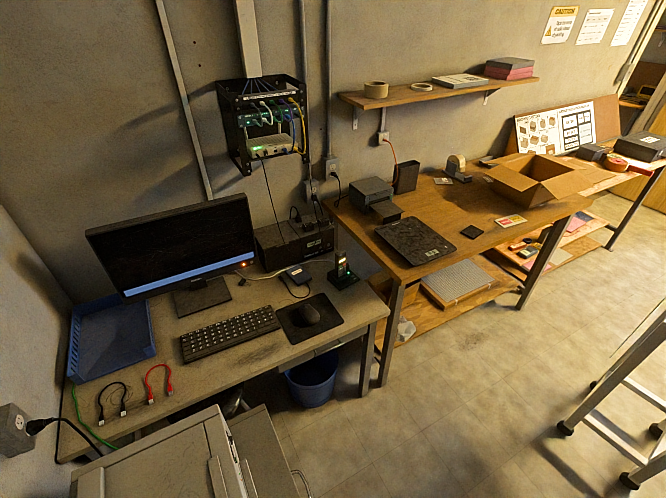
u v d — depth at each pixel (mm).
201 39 1129
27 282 1115
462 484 1522
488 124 2072
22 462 813
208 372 1151
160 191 1342
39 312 1127
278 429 1707
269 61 1269
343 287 1455
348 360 2022
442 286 2191
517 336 2165
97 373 1142
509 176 1673
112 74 1068
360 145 1692
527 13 1737
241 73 1246
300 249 1558
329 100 1453
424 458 1605
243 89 1277
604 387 1420
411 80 1623
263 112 1166
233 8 1124
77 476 761
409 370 1971
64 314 1309
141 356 1195
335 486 1514
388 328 1577
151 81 1127
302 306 1352
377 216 1639
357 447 1642
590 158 2242
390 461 1594
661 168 2402
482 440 1669
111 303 1368
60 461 945
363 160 1755
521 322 2255
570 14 1885
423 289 2203
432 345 2108
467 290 2163
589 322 2257
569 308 2354
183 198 1404
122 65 1067
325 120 1520
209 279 1514
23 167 1090
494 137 2171
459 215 1648
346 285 1464
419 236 1469
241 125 1153
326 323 1314
